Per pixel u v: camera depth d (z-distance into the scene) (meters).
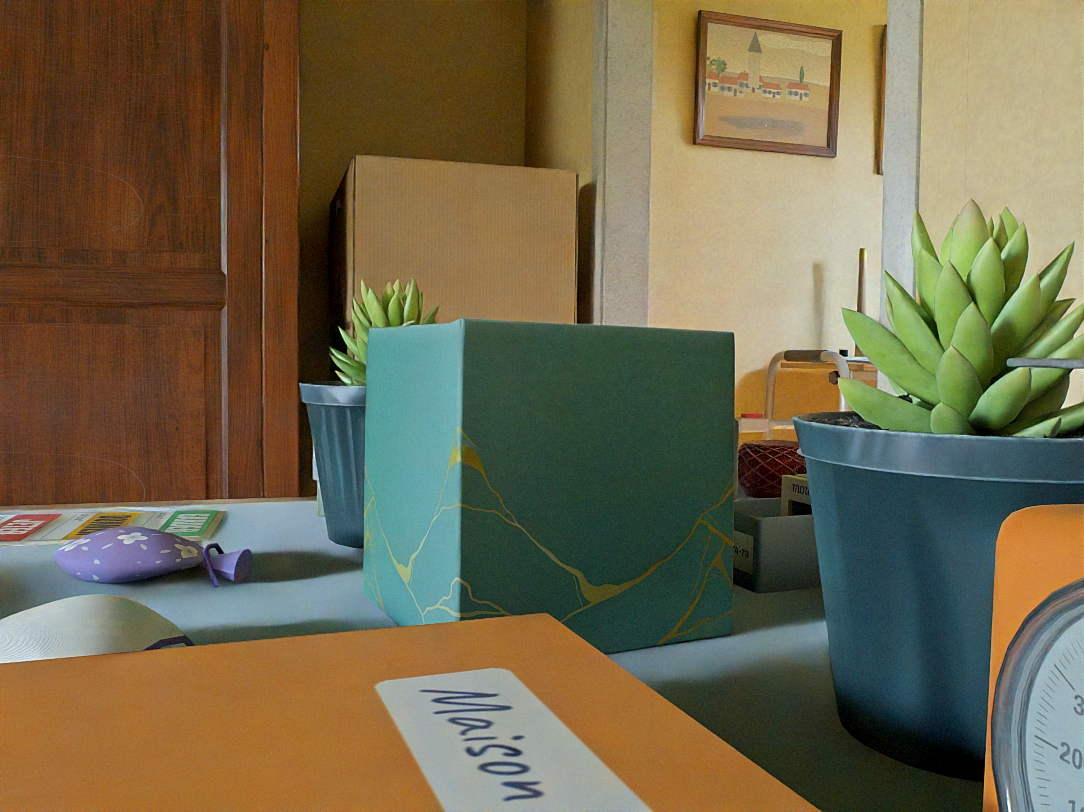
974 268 0.273
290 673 0.258
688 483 0.388
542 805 0.184
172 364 1.735
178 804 0.182
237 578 0.481
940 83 0.975
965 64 0.940
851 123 2.810
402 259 1.812
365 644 0.285
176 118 1.713
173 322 1.735
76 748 0.206
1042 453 0.238
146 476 1.732
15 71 1.628
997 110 0.899
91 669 0.258
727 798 0.188
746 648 0.386
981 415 0.274
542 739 0.216
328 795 0.187
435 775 0.197
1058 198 0.831
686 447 0.387
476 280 1.859
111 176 1.685
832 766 0.274
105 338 1.698
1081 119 0.806
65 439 1.687
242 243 1.758
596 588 0.370
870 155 2.836
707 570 0.395
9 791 0.185
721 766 0.203
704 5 2.641
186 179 1.724
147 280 1.711
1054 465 0.238
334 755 0.206
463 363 0.341
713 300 2.701
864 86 2.817
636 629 0.380
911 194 1.009
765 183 2.732
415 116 2.412
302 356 2.359
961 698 0.260
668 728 0.224
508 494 0.351
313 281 2.357
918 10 0.997
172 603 0.442
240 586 0.476
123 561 0.460
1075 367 0.180
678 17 2.619
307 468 2.379
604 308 1.940
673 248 2.654
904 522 0.260
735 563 0.491
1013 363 0.197
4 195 1.634
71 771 0.195
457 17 2.430
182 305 1.733
